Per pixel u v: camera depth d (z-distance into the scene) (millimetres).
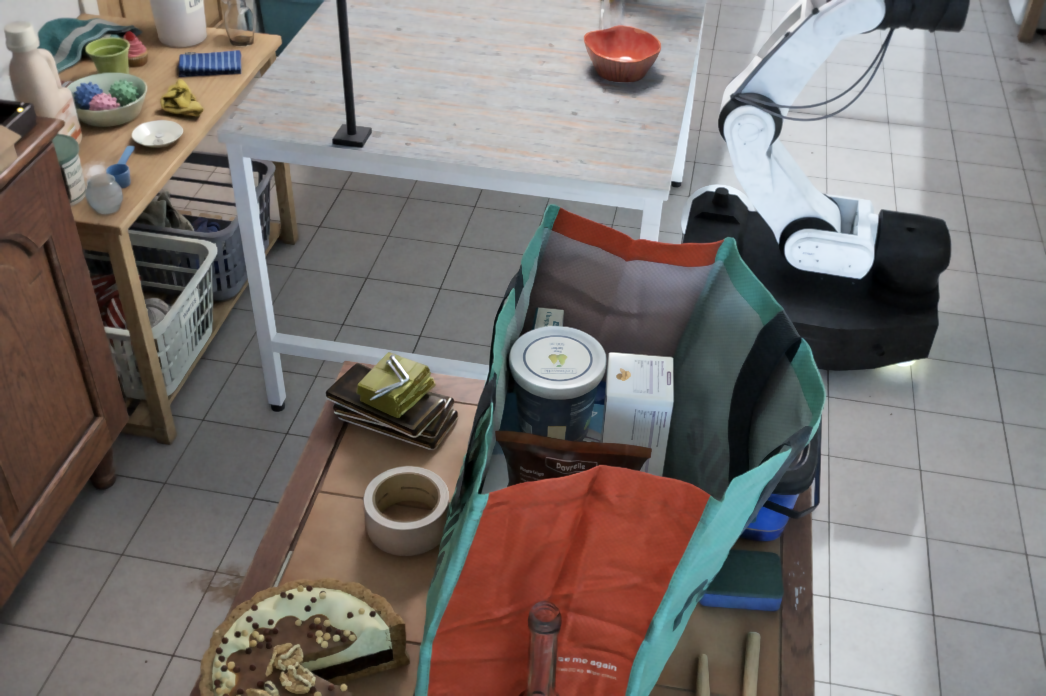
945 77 4046
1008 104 3904
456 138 2180
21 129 1889
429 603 1089
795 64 2472
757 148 2563
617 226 3277
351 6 2625
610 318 1285
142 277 2909
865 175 3525
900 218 2695
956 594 2301
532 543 982
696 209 2997
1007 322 2983
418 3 2647
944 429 2668
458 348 2846
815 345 2715
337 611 1241
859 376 2804
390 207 3322
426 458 1514
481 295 3014
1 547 1994
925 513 2466
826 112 3828
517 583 1018
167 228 2732
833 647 2197
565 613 1051
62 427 2141
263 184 2893
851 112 3832
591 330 1308
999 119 3821
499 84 2352
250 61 2699
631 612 1030
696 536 951
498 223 3273
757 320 1178
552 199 3377
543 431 1140
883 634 2223
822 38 2388
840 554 2373
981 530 2433
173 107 2486
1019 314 3010
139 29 2814
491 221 3280
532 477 1001
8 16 2603
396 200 3351
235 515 2412
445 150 2145
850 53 4174
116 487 2464
